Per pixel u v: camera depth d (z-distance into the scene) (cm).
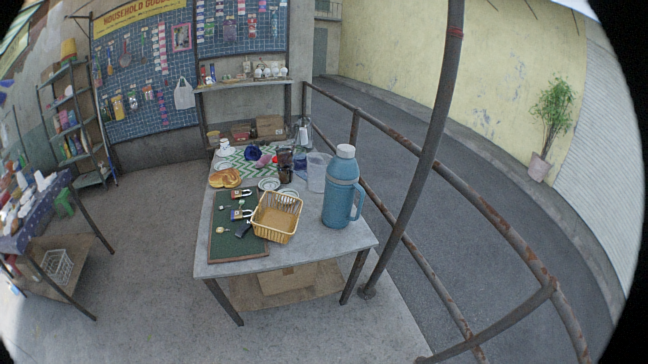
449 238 138.2
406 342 80.5
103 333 61.4
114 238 121.4
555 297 18.0
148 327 76.3
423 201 175.6
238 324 86.6
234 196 80.2
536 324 60.1
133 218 142.3
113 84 135.2
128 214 145.4
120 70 130.6
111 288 87.6
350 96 553.2
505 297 87.9
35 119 90.3
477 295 95.4
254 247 62.9
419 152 69.4
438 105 45.4
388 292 106.2
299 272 85.5
